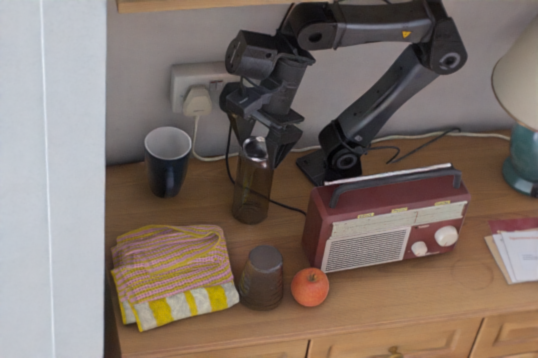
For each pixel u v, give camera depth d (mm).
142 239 2163
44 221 1615
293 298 2165
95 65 1431
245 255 2220
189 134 2351
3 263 1657
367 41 2050
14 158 1521
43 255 1663
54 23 1373
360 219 2107
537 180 2370
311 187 2349
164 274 2098
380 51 2304
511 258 2269
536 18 2168
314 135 2430
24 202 1581
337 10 2033
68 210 1598
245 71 2027
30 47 1401
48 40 1389
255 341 2102
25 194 1571
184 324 2104
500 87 2229
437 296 2201
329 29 2012
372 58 2312
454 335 2254
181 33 2166
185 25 2155
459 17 2285
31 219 1607
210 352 2112
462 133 2484
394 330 2188
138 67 2201
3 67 1413
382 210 2120
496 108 2490
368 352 2222
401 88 2159
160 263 2104
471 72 2399
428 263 2251
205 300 2103
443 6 2125
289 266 2213
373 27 2033
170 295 2090
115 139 2318
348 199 2125
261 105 2049
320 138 2267
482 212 2350
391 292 2196
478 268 2254
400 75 2160
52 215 1598
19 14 1364
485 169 2429
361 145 2243
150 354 2063
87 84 1449
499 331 2278
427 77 2154
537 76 2153
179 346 2073
